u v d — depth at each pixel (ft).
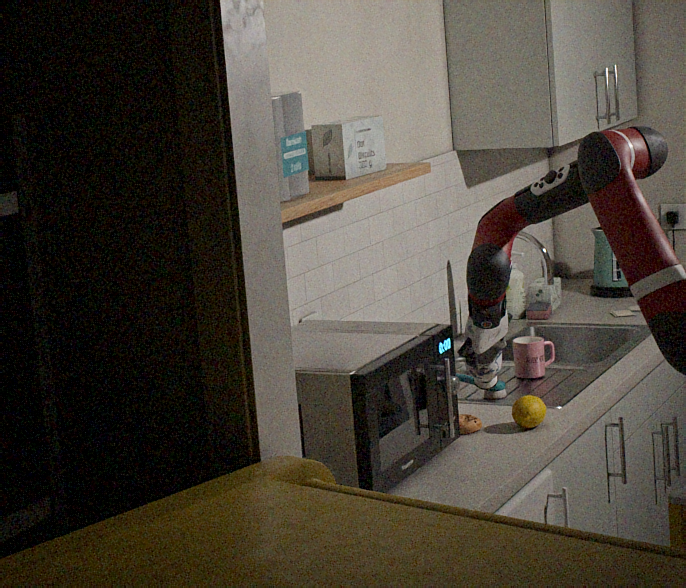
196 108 6.961
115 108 7.228
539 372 13.018
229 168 6.964
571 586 5.145
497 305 11.104
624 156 9.871
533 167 16.698
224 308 7.061
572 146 16.982
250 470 6.795
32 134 7.498
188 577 5.509
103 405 7.551
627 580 5.161
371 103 13.277
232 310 7.041
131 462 7.521
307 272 12.179
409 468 10.524
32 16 7.383
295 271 12.007
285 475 6.780
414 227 13.968
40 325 6.839
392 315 13.547
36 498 6.872
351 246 12.857
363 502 6.218
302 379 10.161
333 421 10.095
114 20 7.150
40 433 6.882
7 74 7.516
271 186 7.243
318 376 10.096
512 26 14.331
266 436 7.185
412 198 13.934
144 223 7.252
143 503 7.525
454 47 14.652
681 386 14.626
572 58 14.637
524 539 5.638
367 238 13.122
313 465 6.916
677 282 9.589
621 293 15.926
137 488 7.529
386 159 13.532
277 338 7.283
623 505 12.974
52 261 7.564
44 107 7.435
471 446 11.222
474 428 11.531
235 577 5.473
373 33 13.321
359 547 5.688
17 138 6.710
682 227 16.488
